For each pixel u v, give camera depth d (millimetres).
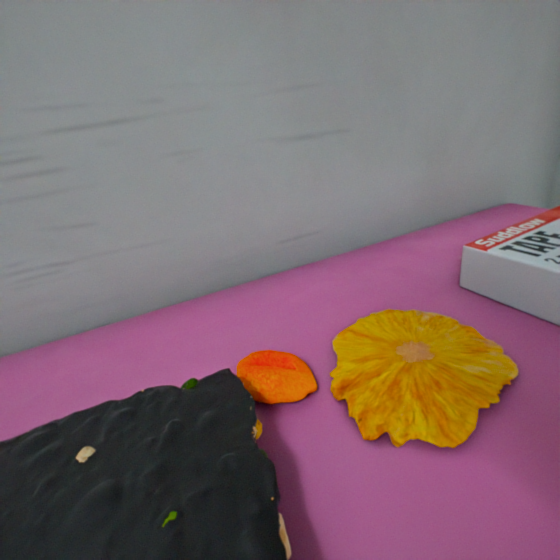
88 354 193
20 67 164
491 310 165
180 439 102
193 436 102
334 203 252
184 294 240
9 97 167
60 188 189
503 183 304
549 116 291
